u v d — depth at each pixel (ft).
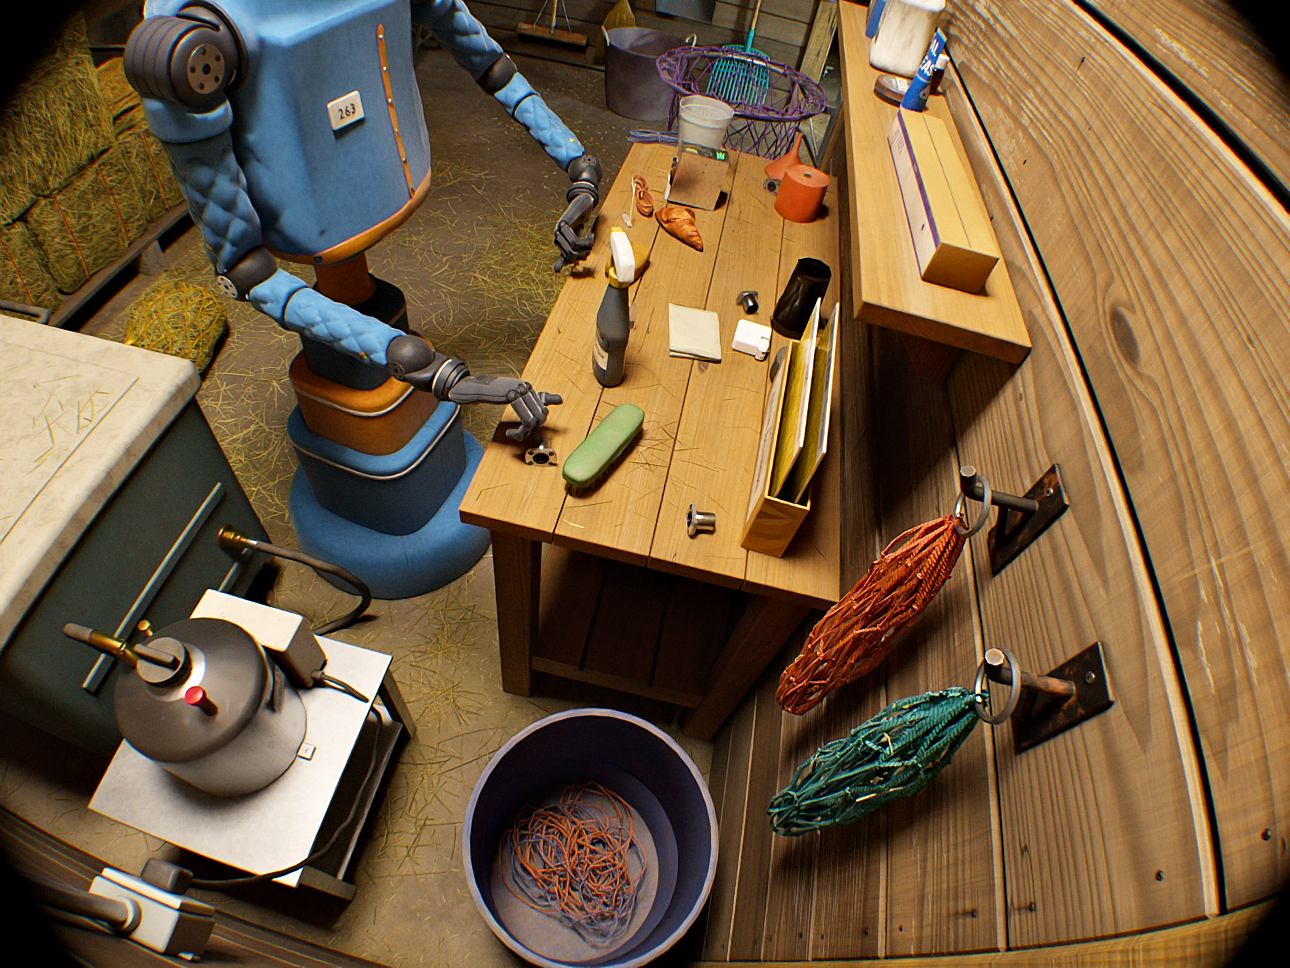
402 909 4.308
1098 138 1.770
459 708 5.249
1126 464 1.413
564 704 5.410
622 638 4.946
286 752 3.393
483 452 6.196
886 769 1.884
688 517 3.249
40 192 5.852
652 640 4.974
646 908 4.533
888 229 2.228
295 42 2.572
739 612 5.674
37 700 3.074
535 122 4.337
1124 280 1.549
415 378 3.102
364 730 4.627
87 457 3.218
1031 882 1.342
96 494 3.204
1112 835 1.158
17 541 2.858
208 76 2.349
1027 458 1.840
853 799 2.081
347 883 4.096
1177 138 1.406
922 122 2.565
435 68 12.763
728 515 3.337
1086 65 1.891
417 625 5.623
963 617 1.990
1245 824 0.875
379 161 3.360
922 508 2.495
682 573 3.182
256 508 6.052
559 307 4.144
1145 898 1.024
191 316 6.544
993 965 1.279
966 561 2.064
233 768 3.039
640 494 3.333
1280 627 0.924
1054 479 1.657
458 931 4.285
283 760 3.393
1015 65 2.458
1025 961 1.189
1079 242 1.791
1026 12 2.420
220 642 3.018
